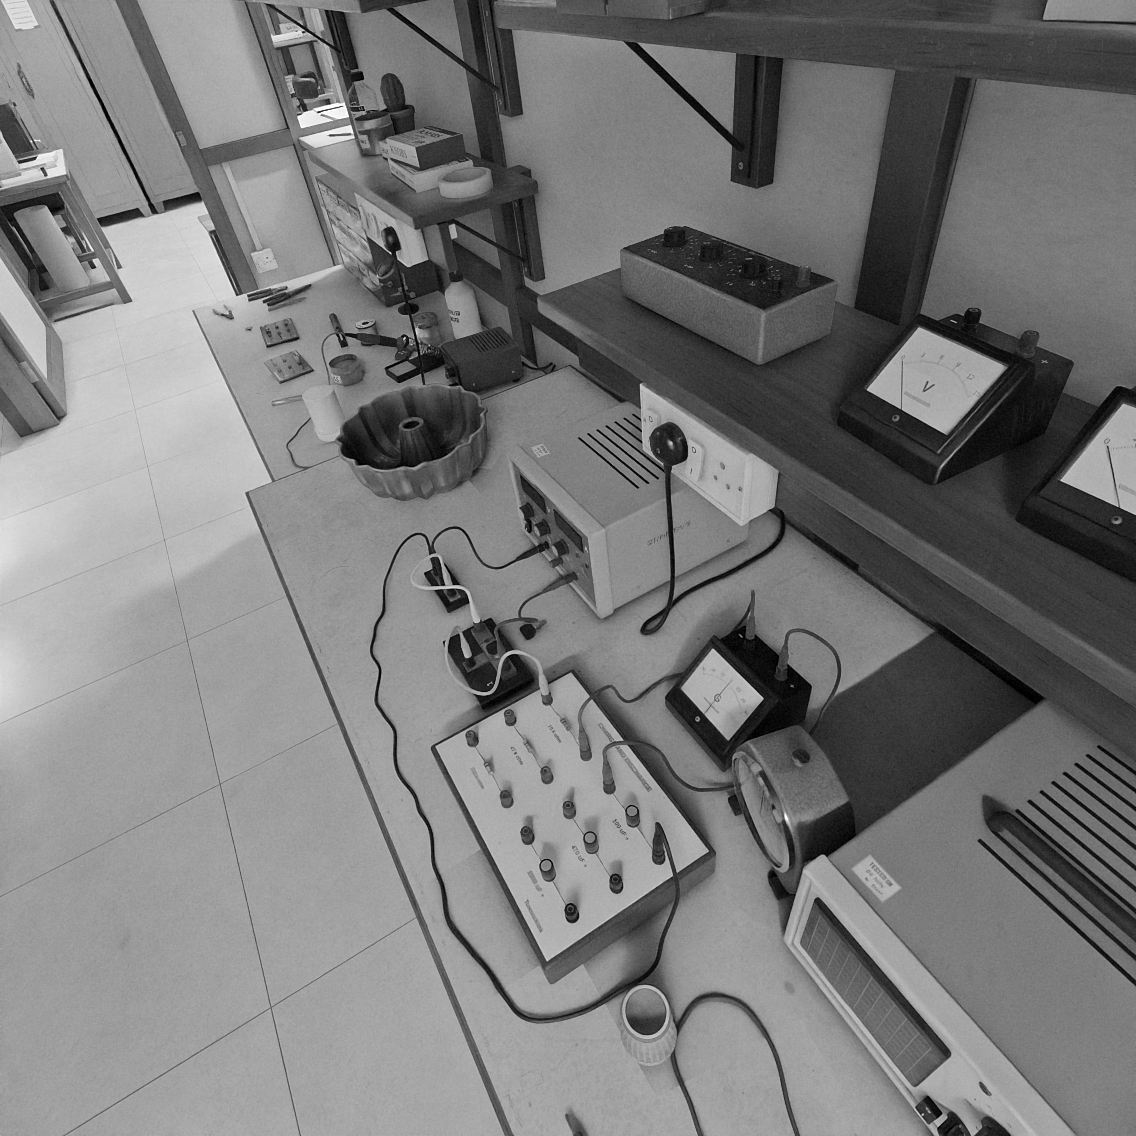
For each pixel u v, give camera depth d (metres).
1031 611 0.454
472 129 1.478
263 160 3.246
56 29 5.083
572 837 0.689
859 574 0.964
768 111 0.782
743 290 0.701
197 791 1.824
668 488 0.786
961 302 0.699
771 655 0.793
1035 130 0.579
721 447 0.683
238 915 1.578
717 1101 0.568
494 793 0.733
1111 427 0.470
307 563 1.115
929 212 0.669
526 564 1.055
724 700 0.775
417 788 0.804
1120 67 0.298
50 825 1.801
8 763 1.960
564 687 0.820
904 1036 0.498
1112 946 0.475
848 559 0.982
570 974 0.648
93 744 1.974
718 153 0.898
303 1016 1.415
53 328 4.096
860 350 0.713
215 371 3.631
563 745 0.764
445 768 0.762
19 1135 1.325
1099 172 0.553
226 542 2.575
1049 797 0.551
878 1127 0.546
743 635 0.819
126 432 3.268
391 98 1.560
